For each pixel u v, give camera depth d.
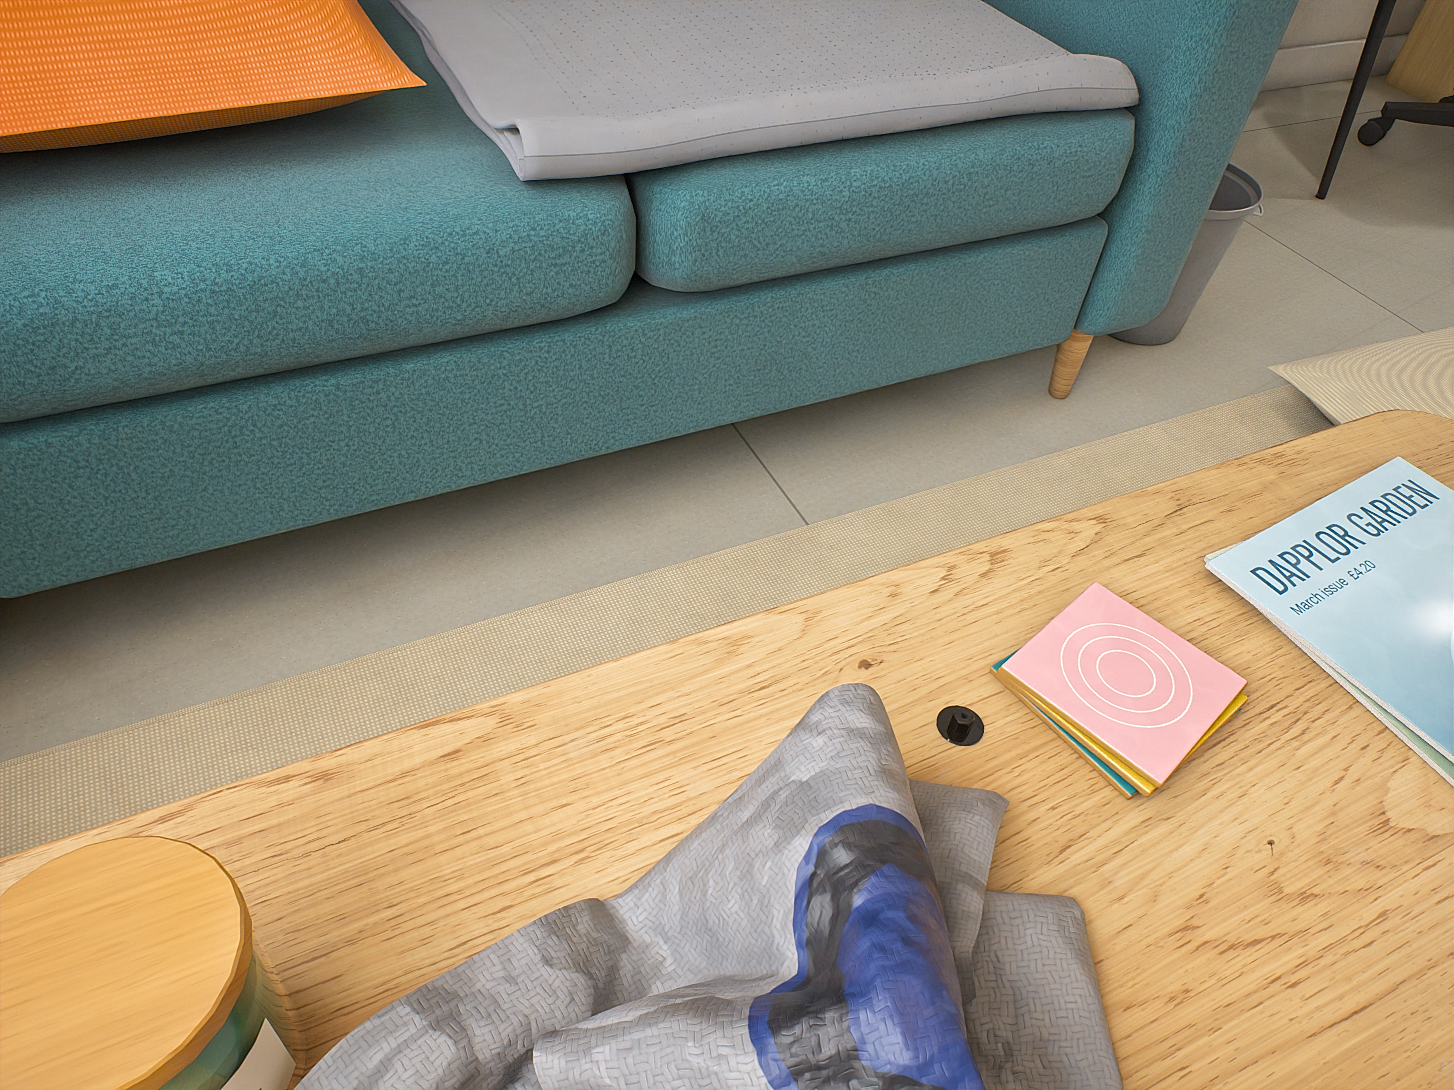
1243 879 0.471
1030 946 0.420
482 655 1.048
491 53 0.985
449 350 0.912
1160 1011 0.424
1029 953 0.419
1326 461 0.705
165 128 0.775
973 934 0.396
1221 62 1.070
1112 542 0.627
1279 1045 0.418
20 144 0.739
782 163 0.940
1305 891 0.469
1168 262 1.259
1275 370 1.448
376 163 0.850
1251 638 0.580
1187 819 0.491
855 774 0.395
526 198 0.850
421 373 0.908
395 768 0.474
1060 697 0.518
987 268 1.148
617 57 1.014
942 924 0.355
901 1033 0.308
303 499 0.941
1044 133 1.052
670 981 0.412
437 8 1.056
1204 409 1.478
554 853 0.451
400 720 0.984
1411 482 0.680
